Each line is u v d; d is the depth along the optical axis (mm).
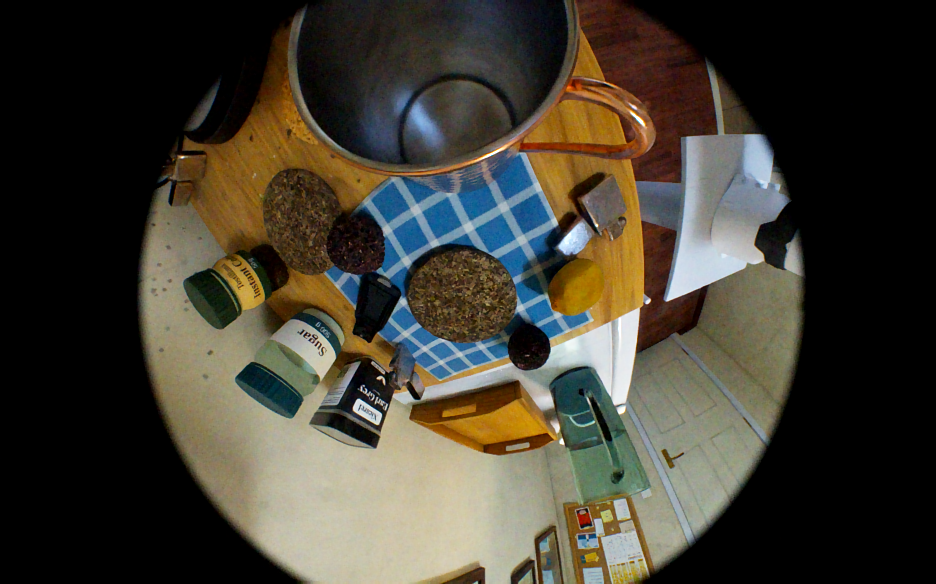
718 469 482
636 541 483
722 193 174
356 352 249
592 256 160
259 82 65
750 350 664
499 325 188
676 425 879
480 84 88
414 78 75
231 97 58
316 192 119
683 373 1096
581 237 137
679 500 520
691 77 365
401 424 364
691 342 1204
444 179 67
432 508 289
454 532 283
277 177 108
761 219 119
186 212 114
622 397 377
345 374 229
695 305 1192
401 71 63
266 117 86
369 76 50
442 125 106
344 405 178
